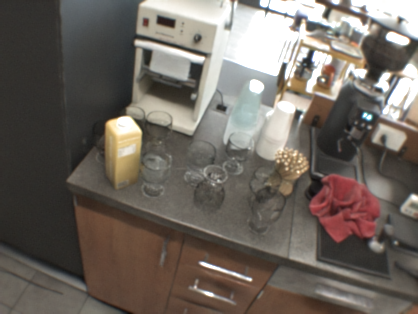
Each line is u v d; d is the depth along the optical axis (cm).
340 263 89.4
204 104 123.9
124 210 96.2
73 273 163.6
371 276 88.8
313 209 101.0
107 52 99.1
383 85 103.3
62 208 116.8
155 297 131.9
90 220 109.5
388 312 98.0
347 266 89.1
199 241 99.6
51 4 68.5
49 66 79.3
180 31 99.6
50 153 99.7
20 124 95.6
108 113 116.2
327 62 440.4
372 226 97.0
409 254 95.4
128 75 122.6
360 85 103.9
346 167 117.6
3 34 76.9
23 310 148.2
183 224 92.5
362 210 101.0
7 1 70.7
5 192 122.8
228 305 119.8
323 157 119.4
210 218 95.4
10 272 160.3
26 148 101.8
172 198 98.4
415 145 130.6
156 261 113.6
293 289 102.6
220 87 333.9
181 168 108.1
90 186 96.1
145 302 137.8
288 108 108.6
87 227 112.9
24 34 75.3
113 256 120.2
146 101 125.0
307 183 113.3
